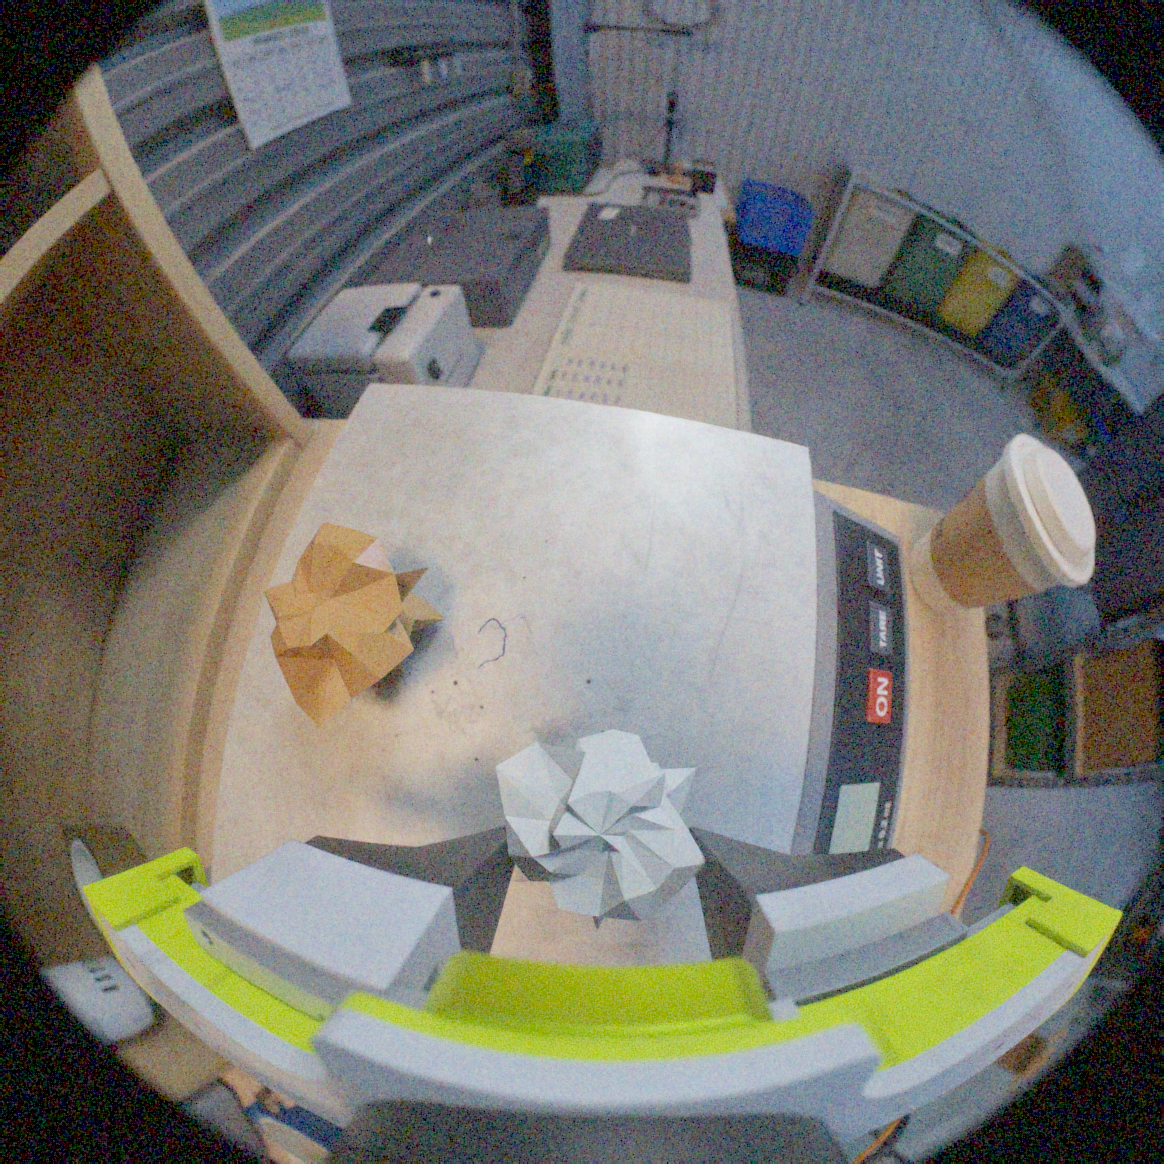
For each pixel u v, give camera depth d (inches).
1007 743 31.37
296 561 6.38
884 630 6.58
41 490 4.14
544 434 7.43
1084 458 58.45
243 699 5.31
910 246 49.50
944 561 7.37
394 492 6.94
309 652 4.00
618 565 6.42
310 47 5.68
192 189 6.31
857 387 60.37
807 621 6.05
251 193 9.30
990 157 27.99
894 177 45.30
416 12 8.93
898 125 34.04
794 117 42.13
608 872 3.24
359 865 2.09
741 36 28.75
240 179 8.27
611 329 20.69
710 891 2.92
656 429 7.50
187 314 5.06
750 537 6.63
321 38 5.67
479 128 24.57
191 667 6.95
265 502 9.15
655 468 7.15
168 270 3.94
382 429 7.55
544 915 4.29
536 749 4.02
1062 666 26.07
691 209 28.30
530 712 5.52
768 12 22.09
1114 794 25.05
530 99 30.82
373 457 7.26
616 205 27.74
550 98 35.85
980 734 7.05
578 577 6.34
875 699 5.99
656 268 22.89
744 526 6.71
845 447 54.56
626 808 3.35
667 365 19.54
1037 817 29.23
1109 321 27.69
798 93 36.94
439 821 4.82
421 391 7.95
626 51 36.46
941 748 7.05
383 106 13.38
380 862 2.32
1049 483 4.47
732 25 27.04
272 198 11.03
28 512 3.69
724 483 7.05
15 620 3.13
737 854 2.96
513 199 28.11
